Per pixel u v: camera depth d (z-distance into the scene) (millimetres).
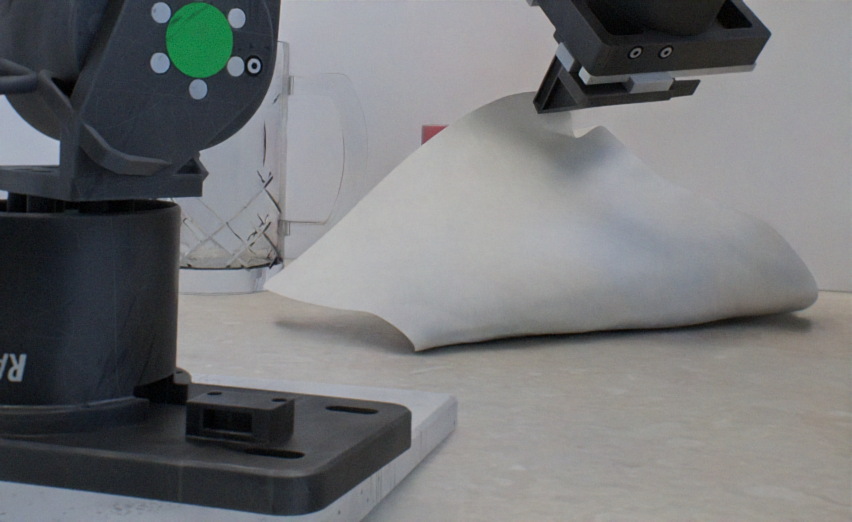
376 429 339
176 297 364
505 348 574
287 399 332
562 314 584
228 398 333
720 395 492
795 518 347
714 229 648
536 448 408
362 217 652
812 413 468
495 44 852
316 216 883
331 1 884
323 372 515
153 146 340
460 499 354
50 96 334
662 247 627
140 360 347
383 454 340
